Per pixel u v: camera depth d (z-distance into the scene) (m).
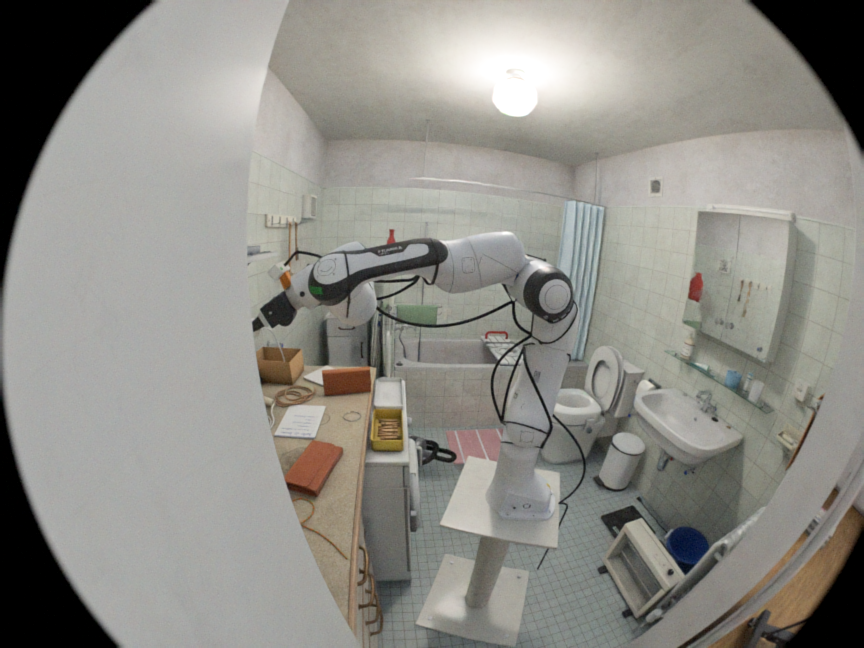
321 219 2.515
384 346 2.266
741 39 0.303
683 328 1.587
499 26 0.747
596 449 2.364
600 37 0.677
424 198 2.634
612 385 1.972
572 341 0.682
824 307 0.629
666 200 1.625
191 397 0.071
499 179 2.669
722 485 1.150
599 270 2.492
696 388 1.463
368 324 2.755
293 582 0.125
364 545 0.913
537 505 0.820
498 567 0.979
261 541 0.102
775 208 0.831
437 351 3.046
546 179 2.725
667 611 0.806
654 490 1.694
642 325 1.977
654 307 1.850
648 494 1.743
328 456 0.834
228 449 0.091
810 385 0.705
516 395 0.731
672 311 1.680
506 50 0.922
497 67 1.086
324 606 0.166
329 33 0.755
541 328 0.687
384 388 1.421
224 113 0.065
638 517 1.587
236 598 0.067
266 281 1.470
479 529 0.779
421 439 2.020
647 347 1.923
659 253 1.764
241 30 0.050
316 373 1.368
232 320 0.099
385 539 1.092
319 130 1.989
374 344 2.306
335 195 2.493
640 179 1.842
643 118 1.263
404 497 1.020
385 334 2.230
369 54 0.974
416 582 1.241
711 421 1.225
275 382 1.255
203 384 0.078
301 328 2.165
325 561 0.530
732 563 0.445
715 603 0.433
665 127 1.268
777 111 0.525
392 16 0.695
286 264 0.621
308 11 0.576
